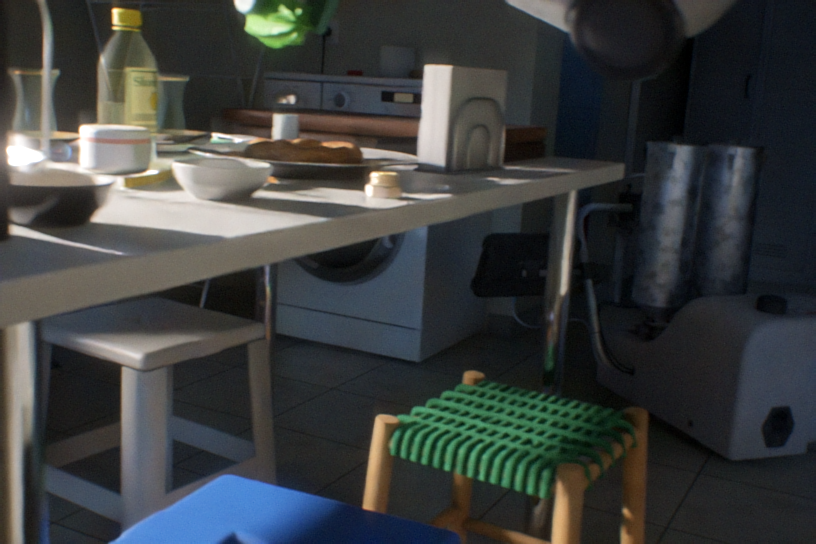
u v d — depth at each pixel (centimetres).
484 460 121.3
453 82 114.1
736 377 220.9
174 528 87.3
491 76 121.8
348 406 252.7
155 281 58.2
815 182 440.1
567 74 532.1
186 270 60.6
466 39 321.6
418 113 276.6
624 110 421.7
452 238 298.9
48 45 90.5
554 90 332.8
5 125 57.2
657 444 238.2
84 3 349.1
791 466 228.9
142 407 139.9
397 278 289.0
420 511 193.7
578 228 268.8
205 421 236.1
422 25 328.3
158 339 146.8
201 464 210.4
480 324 330.2
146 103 104.8
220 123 374.6
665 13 78.6
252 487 96.7
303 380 272.0
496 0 314.7
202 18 371.1
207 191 80.3
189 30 374.9
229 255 64.3
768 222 452.2
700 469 223.8
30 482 58.3
